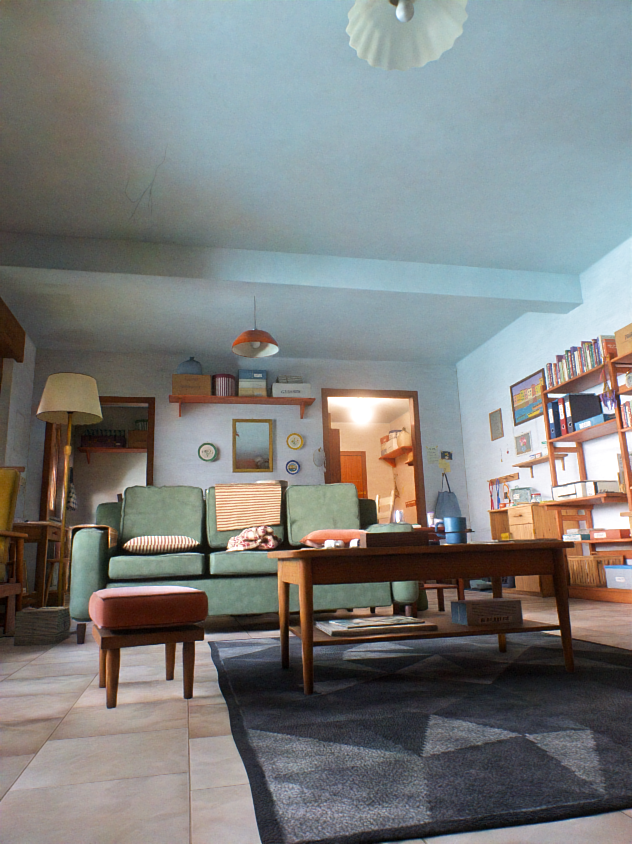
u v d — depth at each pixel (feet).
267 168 12.127
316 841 2.841
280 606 7.353
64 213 13.444
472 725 4.626
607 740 4.161
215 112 10.557
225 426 22.554
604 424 14.616
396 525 11.688
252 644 9.321
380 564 6.278
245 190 12.829
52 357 21.773
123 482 29.482
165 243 14.864
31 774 3.931
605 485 15.314
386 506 35.145
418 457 23.907
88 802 3.437
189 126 10.876
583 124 11.173
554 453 17.743
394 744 4.232
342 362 24.160
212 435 22.373
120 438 28.884
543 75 9.980
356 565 6.222
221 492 12.768
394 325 20.747
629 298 15.359
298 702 5.539
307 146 11.516
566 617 6.555
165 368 22.567
